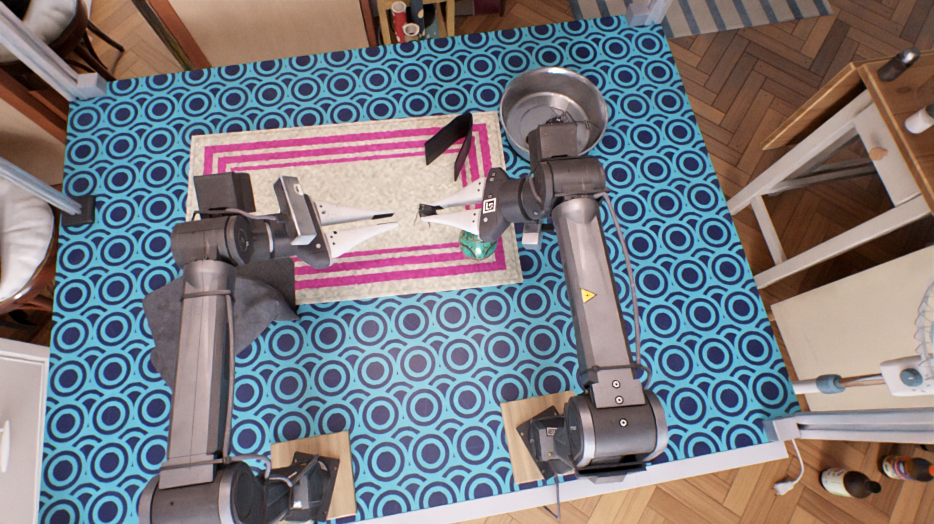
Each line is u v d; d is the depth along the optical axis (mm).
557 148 639
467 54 1153
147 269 984
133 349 936
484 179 755
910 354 1169
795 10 2123
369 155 1064
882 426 714
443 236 1010
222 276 553
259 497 517
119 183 1040
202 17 1236
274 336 948
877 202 1855
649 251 1011
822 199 1855
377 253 997
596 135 1038
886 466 1530
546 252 1007
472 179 1051
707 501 1534
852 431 758
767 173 1570
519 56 1153
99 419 897
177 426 481
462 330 956
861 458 1578
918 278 1118
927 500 1543
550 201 587
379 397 916
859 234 1280
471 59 1149
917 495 1547
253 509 498
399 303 971
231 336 518
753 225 1819
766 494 1542
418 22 1335
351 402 913
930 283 824
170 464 466
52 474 868
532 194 671
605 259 546
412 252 999
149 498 455
